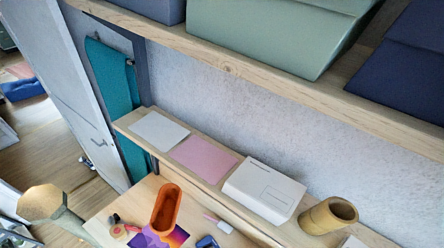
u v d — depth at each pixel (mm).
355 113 206
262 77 243
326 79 230
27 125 2700
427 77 173
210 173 561
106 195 2147
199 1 246
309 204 527
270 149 542
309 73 220
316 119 412
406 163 362
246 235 962
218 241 953
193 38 277
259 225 492
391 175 392
